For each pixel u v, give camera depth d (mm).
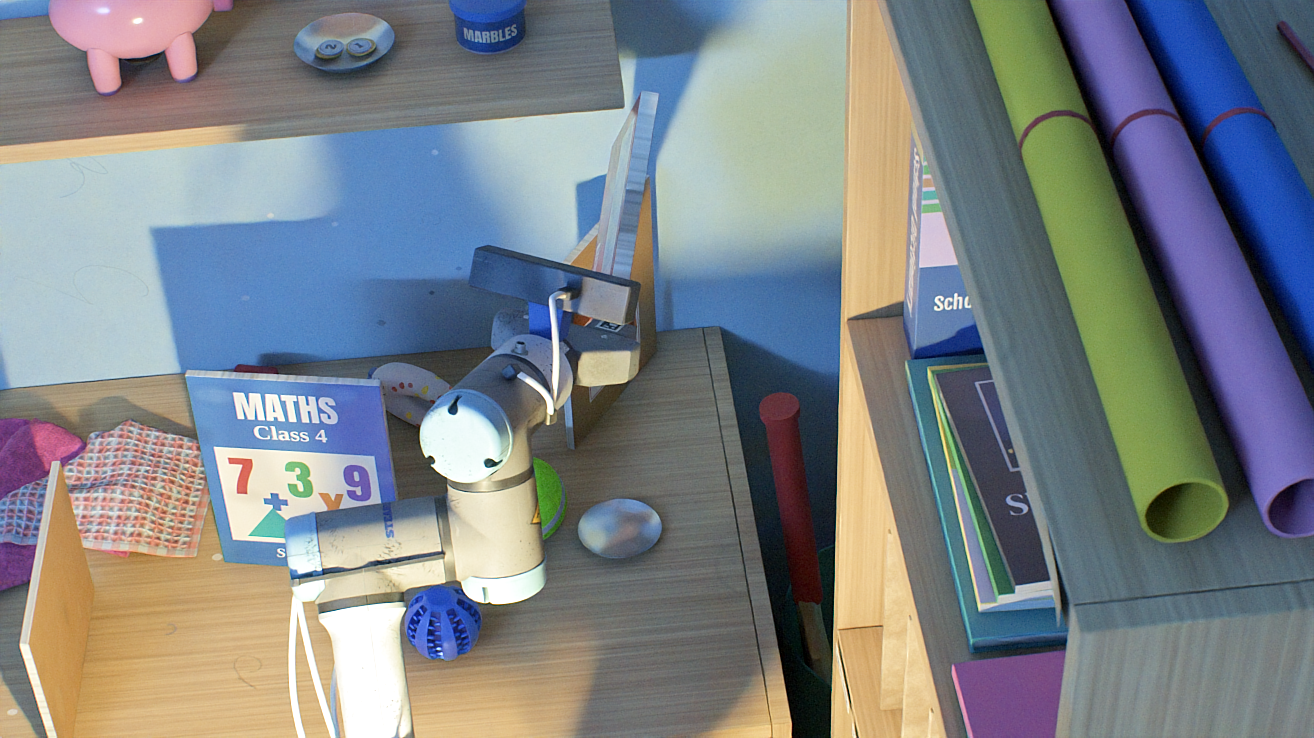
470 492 1732
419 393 2431
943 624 1580
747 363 2623
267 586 2315
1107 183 1288
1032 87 1352
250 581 2321
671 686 2207
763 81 2387
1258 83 1416
